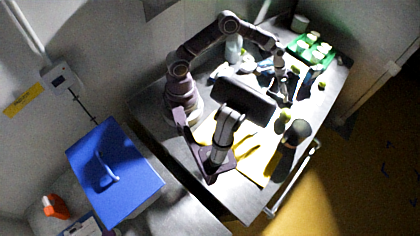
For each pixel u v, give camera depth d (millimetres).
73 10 357
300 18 1047
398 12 691
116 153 502
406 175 1597
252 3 917
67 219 551
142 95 727
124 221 573
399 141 1837
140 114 738
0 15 223
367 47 1015
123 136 528
